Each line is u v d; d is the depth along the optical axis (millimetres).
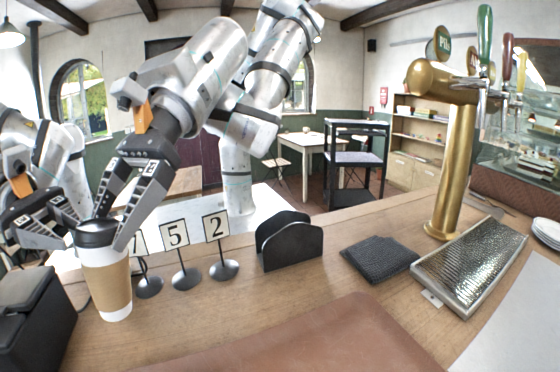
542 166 614
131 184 1620
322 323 350
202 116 284
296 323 340
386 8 2598
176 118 261
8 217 147
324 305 364
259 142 418
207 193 3544
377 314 353
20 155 169
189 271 456
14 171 165
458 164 491
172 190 1452
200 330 336
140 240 373
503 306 325
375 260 471
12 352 126
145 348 288
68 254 597
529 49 541
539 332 249
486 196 838
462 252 463
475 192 882
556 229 486
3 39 699
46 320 210
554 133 564
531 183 636
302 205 3085
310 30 523
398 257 475
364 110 4415
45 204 208
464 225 621
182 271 456
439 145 2688
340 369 277
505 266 392
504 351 246
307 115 4015
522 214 666
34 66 1476
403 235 591
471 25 1998
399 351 291
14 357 127
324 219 686
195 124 307
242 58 351
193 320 353
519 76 389
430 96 375
